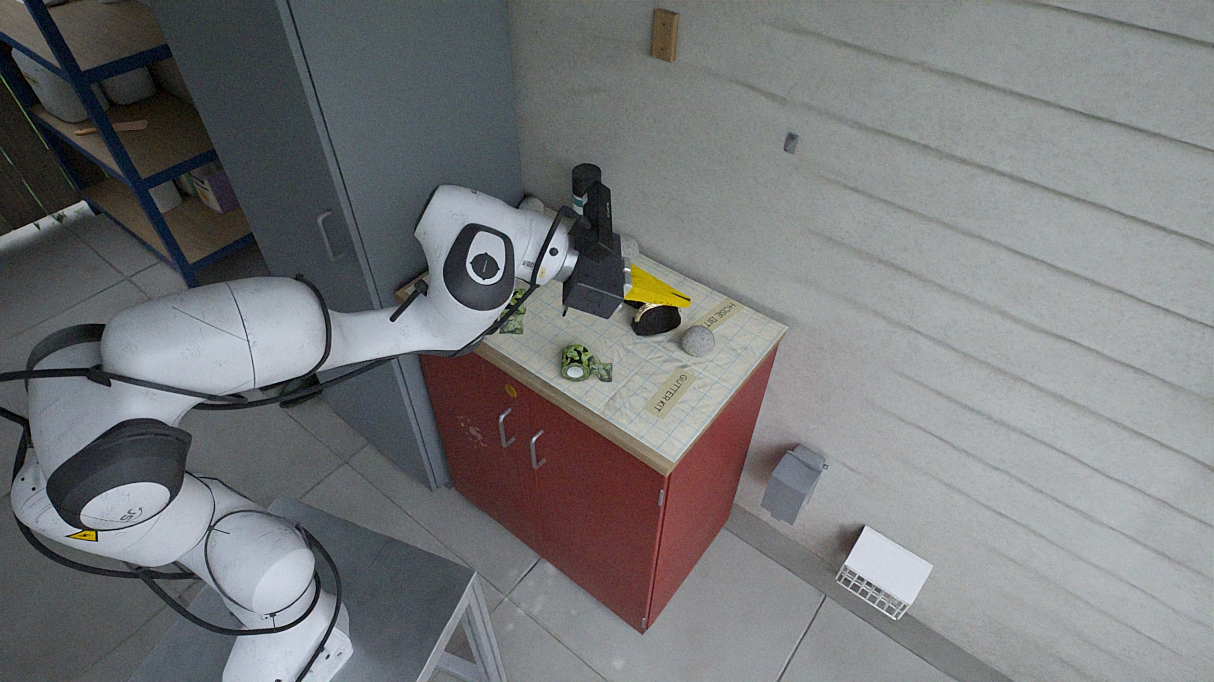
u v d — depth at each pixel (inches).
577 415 51.19
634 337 56.14
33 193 117.59
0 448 88.97
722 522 78.94
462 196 32.70
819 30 41.96
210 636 45.68
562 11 53.56
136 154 100.86
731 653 73.03
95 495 23.14
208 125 59.80
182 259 106.33
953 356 49.71
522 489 68.67
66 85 103.08
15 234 119.54
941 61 38.73
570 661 72.12
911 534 63.12
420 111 54.20
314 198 54.66
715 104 49.88
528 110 63.04
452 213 32.18
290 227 61.58
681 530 62.28
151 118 108.15
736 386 52.72
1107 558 51.19
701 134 52.40
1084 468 48.32
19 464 27.75
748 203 53.42
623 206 62.34
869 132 44.06
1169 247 37.23
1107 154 36.49
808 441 64.63
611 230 33.54
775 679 71.34
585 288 34.37
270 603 33.91
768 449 69.20
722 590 77.81
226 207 116.88
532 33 57.07
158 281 111.89
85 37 91.89
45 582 76.82
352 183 52.11
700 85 49.86
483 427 65.63
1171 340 39.80
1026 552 55.86
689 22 47.44
